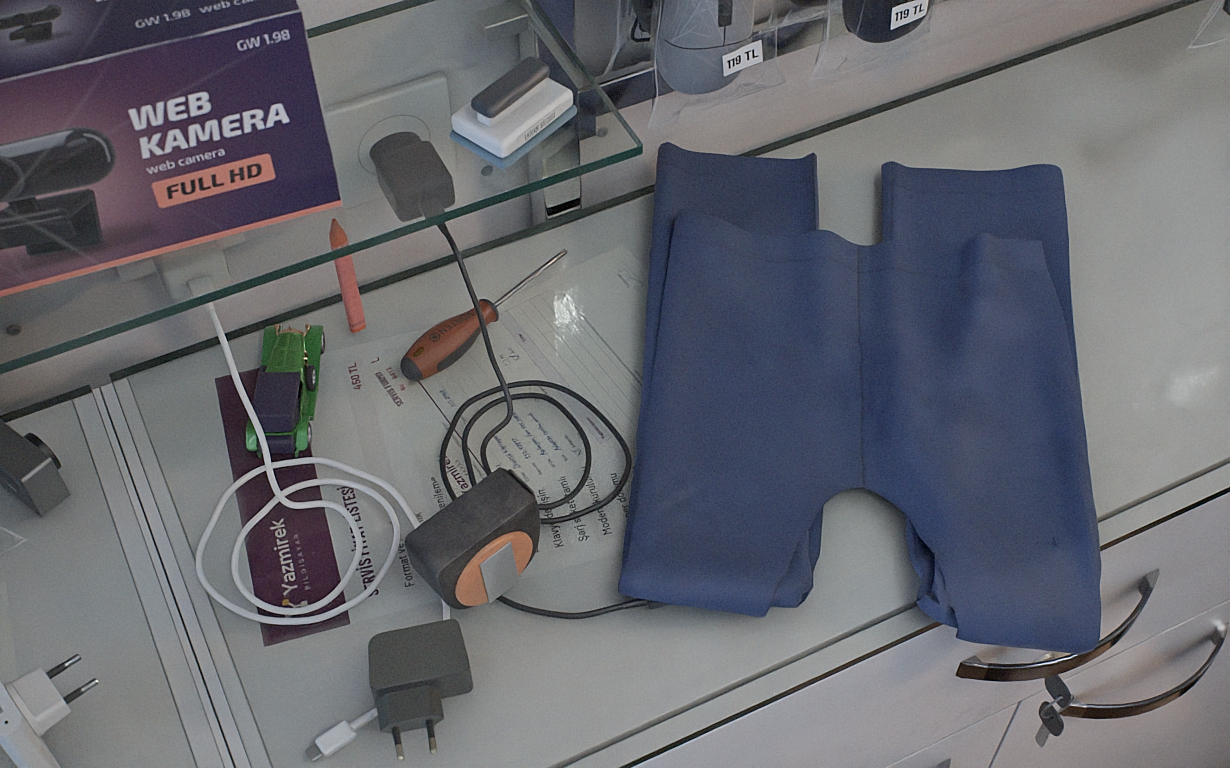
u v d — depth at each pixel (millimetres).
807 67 1114
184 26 682
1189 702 1265
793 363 963
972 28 1167
